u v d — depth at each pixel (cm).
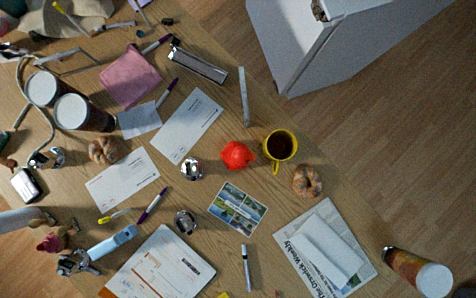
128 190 58.7
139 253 57.4
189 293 56.8
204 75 57.4
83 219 58.8
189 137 58.9
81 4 57.1
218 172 58.6
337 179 57.9
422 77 132.2
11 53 58.1
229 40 135.2
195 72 59.3
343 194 57.8
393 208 129.8
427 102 131.6
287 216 57.8
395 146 131.1
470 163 129.8
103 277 58.1
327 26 56.0
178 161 58.8
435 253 128.3
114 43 60.4
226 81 59.4
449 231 128.6
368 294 56.7
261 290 57.3
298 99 133.2
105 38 60.5
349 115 132.3
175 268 57.1
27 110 60.2
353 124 132.0
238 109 59.1
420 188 129.9
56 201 59.1
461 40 132.6
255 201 58.0
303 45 70.3
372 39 74.8
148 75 59.4
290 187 58.1
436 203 129.3
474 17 133.0
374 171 130.8
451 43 132.7
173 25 60.2
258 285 57.3
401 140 131.1
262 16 96.9
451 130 130.7
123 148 59.3
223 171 58.6
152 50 60.1
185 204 58.4
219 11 136.0
